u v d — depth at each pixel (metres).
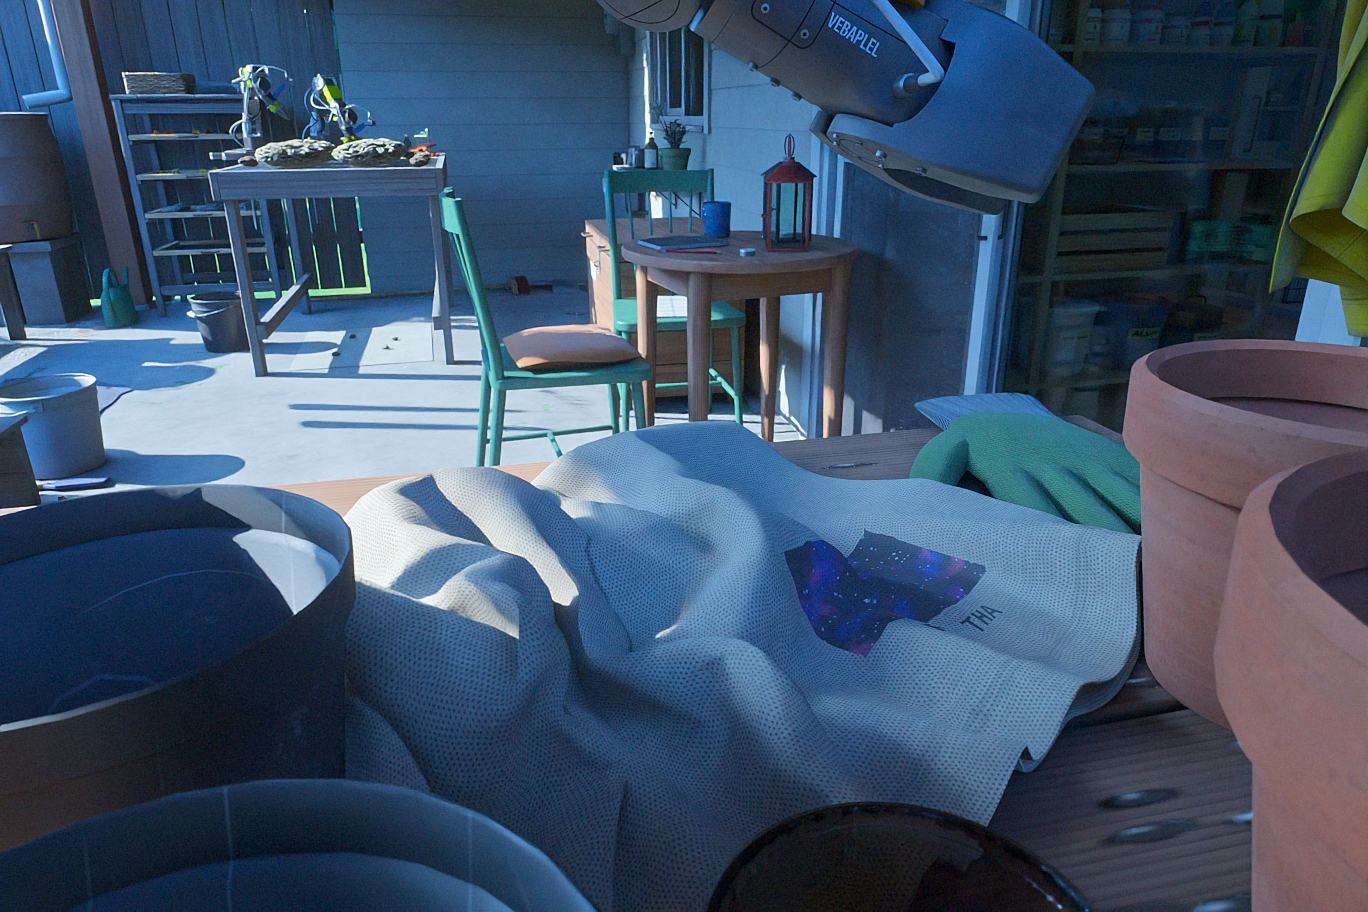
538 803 0.229
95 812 0.150
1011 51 0.460
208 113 5.269
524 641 0.218
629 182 3.120
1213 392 0.310
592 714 0.276
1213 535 0.255
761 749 0.238
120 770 0.149
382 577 0.290
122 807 0.152
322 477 2.845
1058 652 0.311
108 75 5.096
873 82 0.474
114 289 4.859
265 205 5.050
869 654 0.304
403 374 3.967
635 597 0.321
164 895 0.122
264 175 3.650
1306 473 0.157
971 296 2.050
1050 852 0.231
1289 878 0.135
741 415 3.018
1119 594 0.317
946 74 0.470
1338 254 1.027
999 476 0.433
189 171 5.277
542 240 5.923
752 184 3.462
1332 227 1.024
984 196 0.543
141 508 0.223
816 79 0.479
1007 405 0.533
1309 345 0.304
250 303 3.831
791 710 0.241
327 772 0.193
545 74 5.586
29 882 0.115
